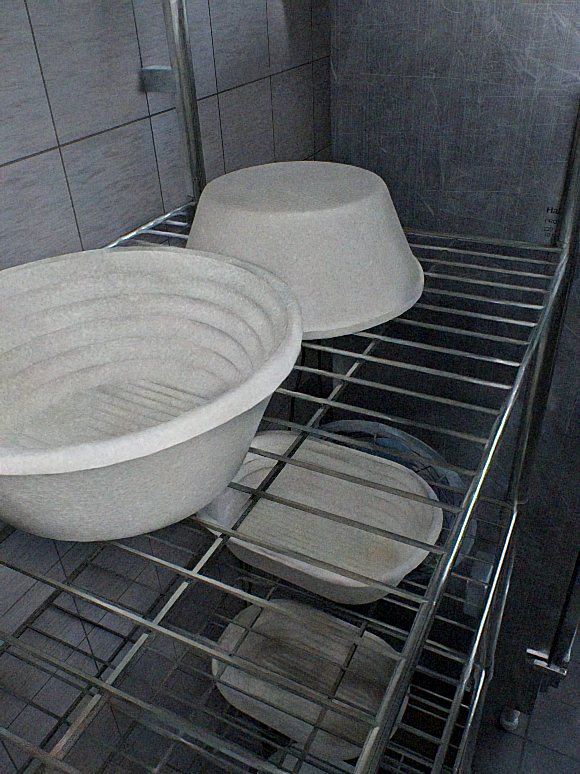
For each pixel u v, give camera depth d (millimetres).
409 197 1143
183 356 439
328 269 493
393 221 532
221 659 278
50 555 793
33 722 833
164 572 1045
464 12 963
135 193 789
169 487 309
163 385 443
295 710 957
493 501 834
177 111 752
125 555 936
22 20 601
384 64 1049
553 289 561
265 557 689
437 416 1357
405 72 1041
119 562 927
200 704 625
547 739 1808
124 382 446
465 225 1124
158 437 267
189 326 437
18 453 257
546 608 1497
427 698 1919
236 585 1309
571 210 617
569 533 1360
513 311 1166
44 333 423
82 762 953
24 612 774
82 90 681
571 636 1513
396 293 526
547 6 914
